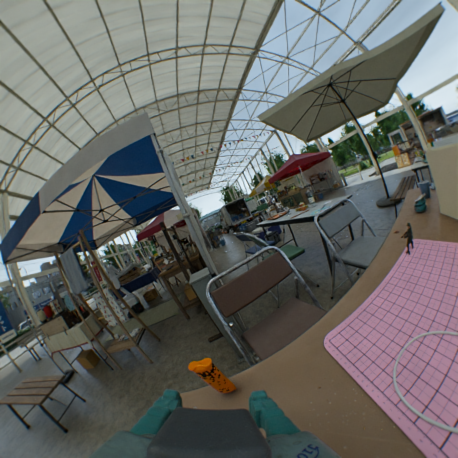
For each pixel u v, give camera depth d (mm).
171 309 2331
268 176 11129
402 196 976
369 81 1053
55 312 778
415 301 116
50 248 1543
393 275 214
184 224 9699
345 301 266
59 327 760
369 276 278
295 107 2078
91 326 1041
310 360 184
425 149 1830
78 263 1001
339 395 89
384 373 69
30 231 940
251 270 696
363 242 815
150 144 1513
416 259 179
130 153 1575
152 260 6638
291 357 211
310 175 9106
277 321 630
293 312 635
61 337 731
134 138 962
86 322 1000
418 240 210
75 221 2139
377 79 875
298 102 1976
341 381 110
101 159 894
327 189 7607
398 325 115
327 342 198
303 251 1308
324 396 102
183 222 9654
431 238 166
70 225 2031
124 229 3549
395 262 241
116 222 3396
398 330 108
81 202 2084
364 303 220
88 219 2593
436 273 101
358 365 115
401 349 77
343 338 184
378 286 228
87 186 2065
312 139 3703
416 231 241
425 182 281
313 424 65
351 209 898
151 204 3678
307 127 3057
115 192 2674
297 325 543
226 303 614
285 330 550
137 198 3183
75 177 823
